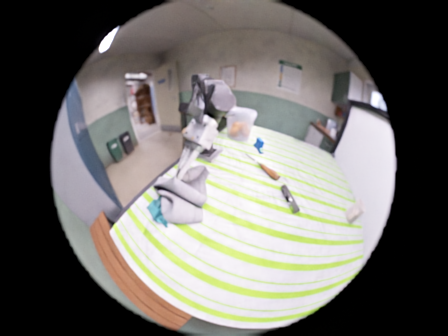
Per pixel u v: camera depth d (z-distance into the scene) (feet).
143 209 0.843
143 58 3.532
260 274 0.466
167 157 5.799
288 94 4.203
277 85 4.173
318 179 1.307
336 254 0.329
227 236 0.753
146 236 0.633
